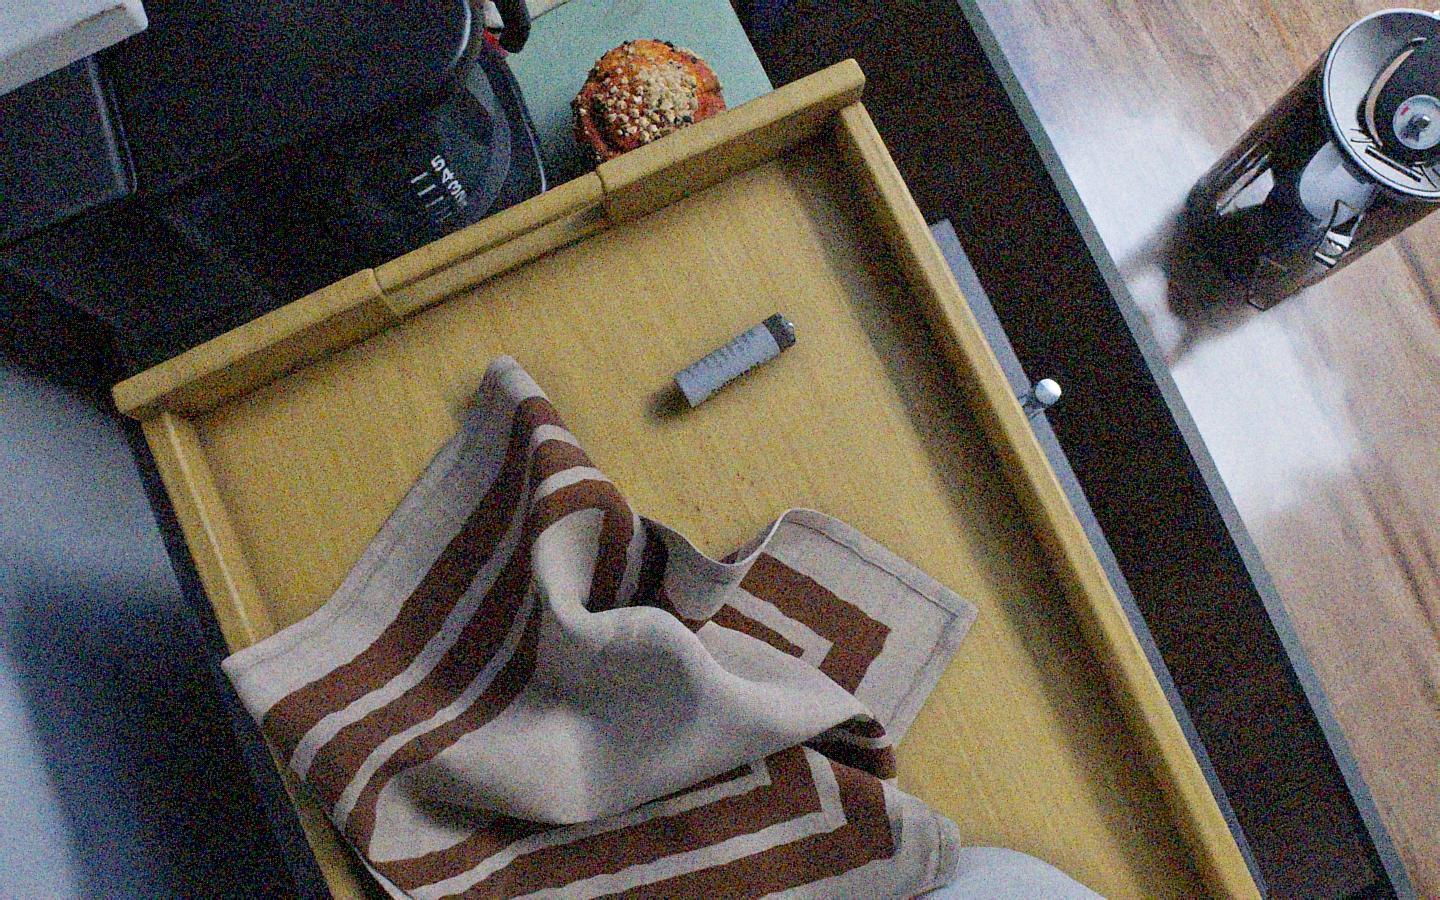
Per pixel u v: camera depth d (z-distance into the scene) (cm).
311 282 75.6
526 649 48.2
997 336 81.7
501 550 48.6
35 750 53.7
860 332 50.6
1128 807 47.6
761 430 49.9
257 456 49.9
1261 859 158.5
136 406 46.1
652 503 49.5
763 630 48.5
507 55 80.8
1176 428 94.3
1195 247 90.4
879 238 51.2
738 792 46.5
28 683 55.6
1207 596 164.0
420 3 52.5
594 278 51.0
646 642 44.5
